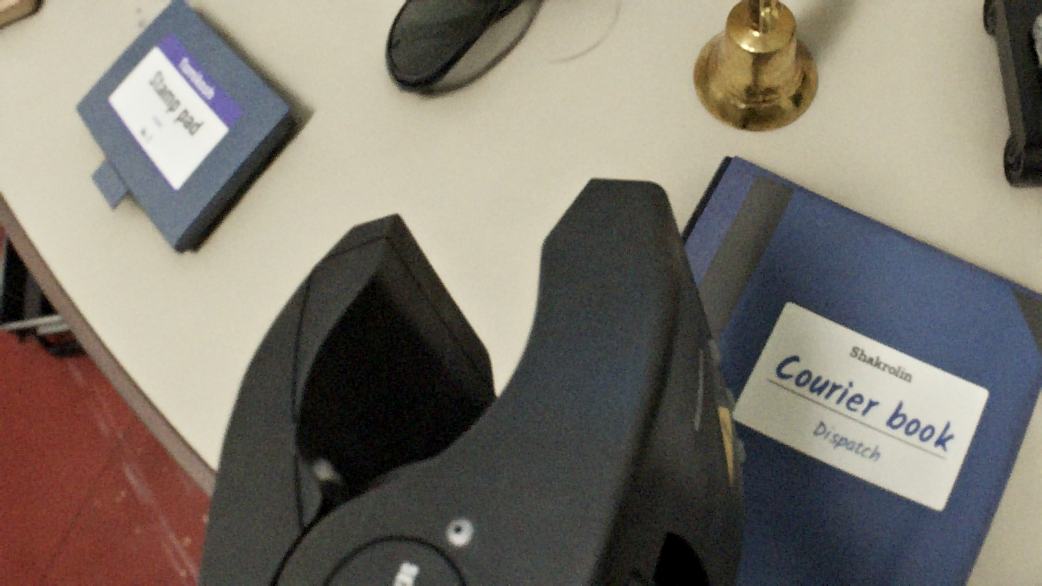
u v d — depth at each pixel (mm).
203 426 235
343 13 336
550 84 322
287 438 99
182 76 296
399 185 294
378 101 313
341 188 291
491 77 322
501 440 97
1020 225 298
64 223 269
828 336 257
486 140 307
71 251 263
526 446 96
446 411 154
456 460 95
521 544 84
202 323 256
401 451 134
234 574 79
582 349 110
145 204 264
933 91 328
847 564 217
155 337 250
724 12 344
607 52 331
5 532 746
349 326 126
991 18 337
